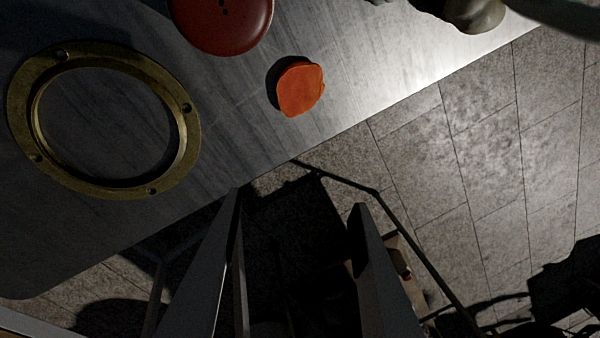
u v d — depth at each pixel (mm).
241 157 263
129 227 274
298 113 245
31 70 195
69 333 383
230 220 128
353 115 266
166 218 278
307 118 258
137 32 200
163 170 250
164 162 250
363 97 259
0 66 193
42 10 183
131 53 202
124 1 190
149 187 255
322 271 1132
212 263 112
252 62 225
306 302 1197
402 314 110
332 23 223
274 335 1560
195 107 232
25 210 245
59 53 196
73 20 189
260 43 219
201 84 225
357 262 135
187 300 101
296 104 241
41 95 206
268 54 224
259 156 266
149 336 876
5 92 201
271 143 262
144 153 242
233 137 252
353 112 264
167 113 230
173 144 244
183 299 101
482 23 206
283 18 214
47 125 217
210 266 111
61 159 231
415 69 256
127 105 221
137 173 250
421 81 263
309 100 241
